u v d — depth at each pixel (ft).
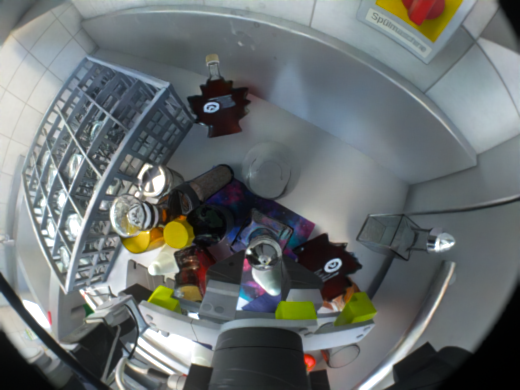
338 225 0.978
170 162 1.173
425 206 0.739
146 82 0.902
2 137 0.732
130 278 0.908
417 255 0.614
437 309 0.248
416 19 0.182
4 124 0.725
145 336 0.772
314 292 0.309
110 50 1.776
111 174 0.717
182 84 1.373
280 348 0.165
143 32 1.101
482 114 0.256
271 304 0.846
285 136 1.170
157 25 0.953
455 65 0.267
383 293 0.683
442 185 0.641
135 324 0.542
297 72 0.837
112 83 0.976
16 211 1.087
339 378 0.358
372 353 0.372
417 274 0.527
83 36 1.473
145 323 0.634
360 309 0.233
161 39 1.116
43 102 1.370
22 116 1.048
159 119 1.221
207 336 0.229
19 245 0.964
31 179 0.820
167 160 1.146
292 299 0.292
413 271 0.571
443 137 0.491
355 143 1.067
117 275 0.942
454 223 0.440
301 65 0.777
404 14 0.225
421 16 0.165
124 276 0.941
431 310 0.246
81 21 1.262
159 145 1.218
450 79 0.330
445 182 0.620
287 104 1.157
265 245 0.446
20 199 1.141
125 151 0.751
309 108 1.057
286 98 1.102
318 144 1.139
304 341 0.213
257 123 1.211
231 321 0.233
